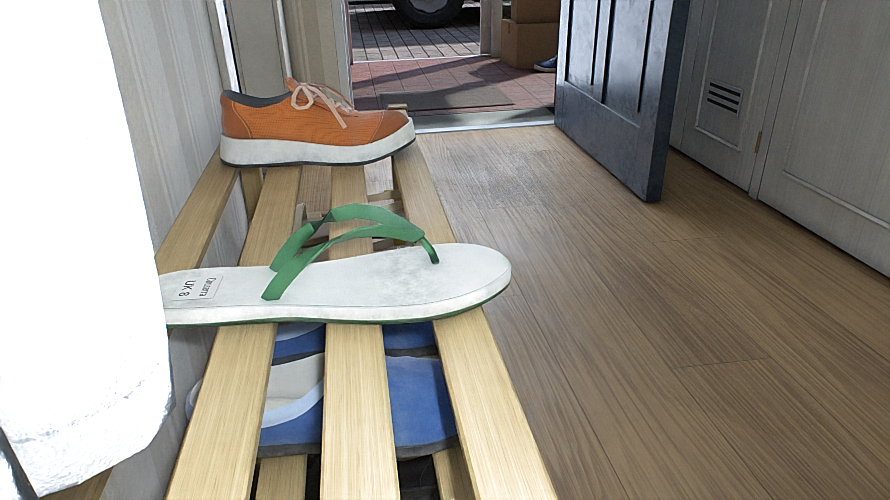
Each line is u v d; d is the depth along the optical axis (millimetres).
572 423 1014
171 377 157
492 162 2179
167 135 727
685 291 1371
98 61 126
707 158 2036
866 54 1393
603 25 1988
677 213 1745
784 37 1639
